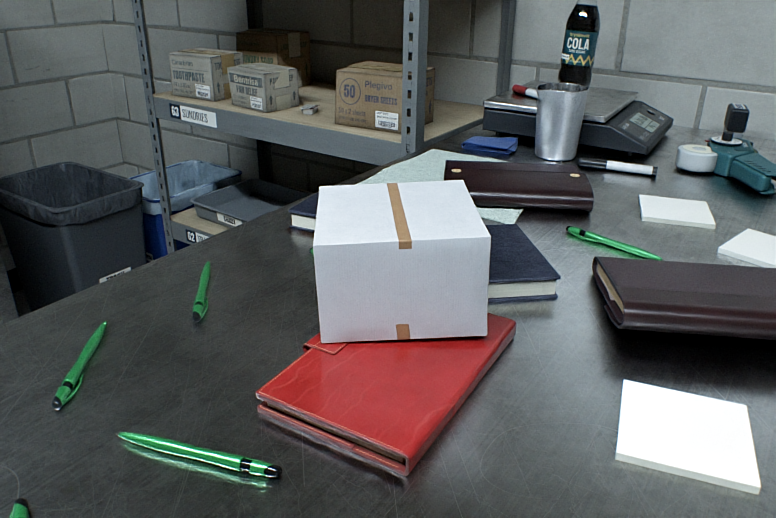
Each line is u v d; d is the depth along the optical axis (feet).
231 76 5.477
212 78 5.642
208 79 5.668
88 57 8.486
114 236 6.360
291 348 2.029
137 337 2.075
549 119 3.818
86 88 8.574
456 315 1.907
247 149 7.744
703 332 1.984
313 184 7.309
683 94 4.793
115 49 8.536
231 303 2.286
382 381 1.767
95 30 8.470
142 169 9.145
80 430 1.664
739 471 1.520
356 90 4.802
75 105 8.506
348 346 1.924
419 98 4.352
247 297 2.327
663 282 2.198
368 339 1.927
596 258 2.471
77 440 1.629
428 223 1.899
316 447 1.621
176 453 1.572
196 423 1.697
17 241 6.569
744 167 3.504
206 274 2.422
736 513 1.432
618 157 4.029
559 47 5.201
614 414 1.749
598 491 1.493
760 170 3.405
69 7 8.100
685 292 2.104
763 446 1.634
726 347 2.057
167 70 8.079
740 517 1.422
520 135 4.495
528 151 4.125
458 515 1.426
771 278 2.279
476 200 3.138
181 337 2.079
